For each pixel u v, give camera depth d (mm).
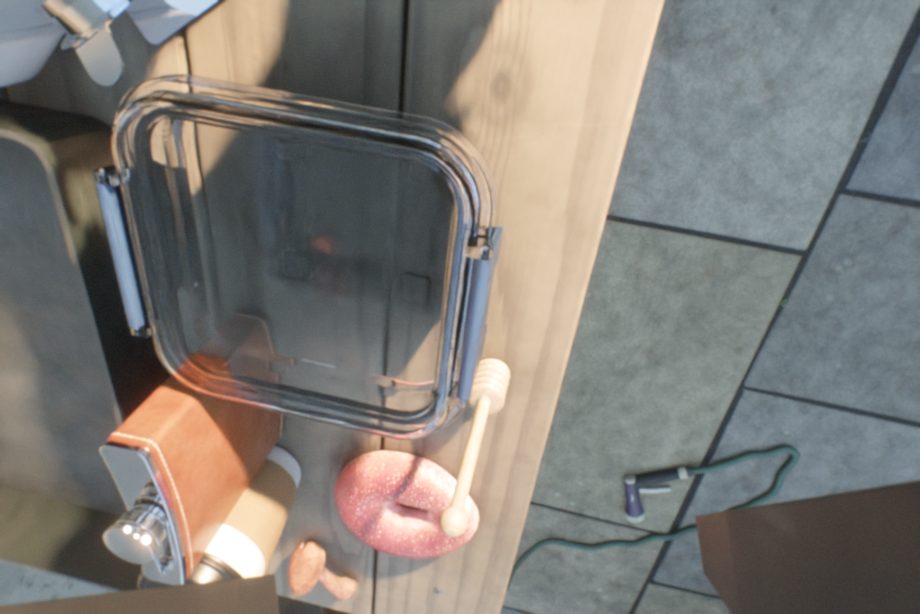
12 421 444
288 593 507
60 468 464
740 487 1480
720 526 94
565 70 250
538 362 331
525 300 312
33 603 59
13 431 450
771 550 81
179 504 277
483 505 402
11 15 239
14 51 240
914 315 1167
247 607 94
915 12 917
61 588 746
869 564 64
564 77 251
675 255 1193
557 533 1693
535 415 352
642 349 1322
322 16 257
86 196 282
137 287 258
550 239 291
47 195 328
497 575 439
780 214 1113
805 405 1321
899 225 1084
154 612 74
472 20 246
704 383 1339
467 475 272
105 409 416
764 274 1179
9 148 317
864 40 946
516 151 271
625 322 1294
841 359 1246
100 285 302
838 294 1173
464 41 251
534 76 253
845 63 967
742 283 1198
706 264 1191
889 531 60
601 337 1324
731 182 1098
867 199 1073
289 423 395
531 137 267
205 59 276
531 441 363
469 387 244
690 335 1281
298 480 411
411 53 257
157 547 268
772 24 957
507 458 375
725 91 1021
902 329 1187
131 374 342
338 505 392
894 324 1184
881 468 1371
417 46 255
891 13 921
